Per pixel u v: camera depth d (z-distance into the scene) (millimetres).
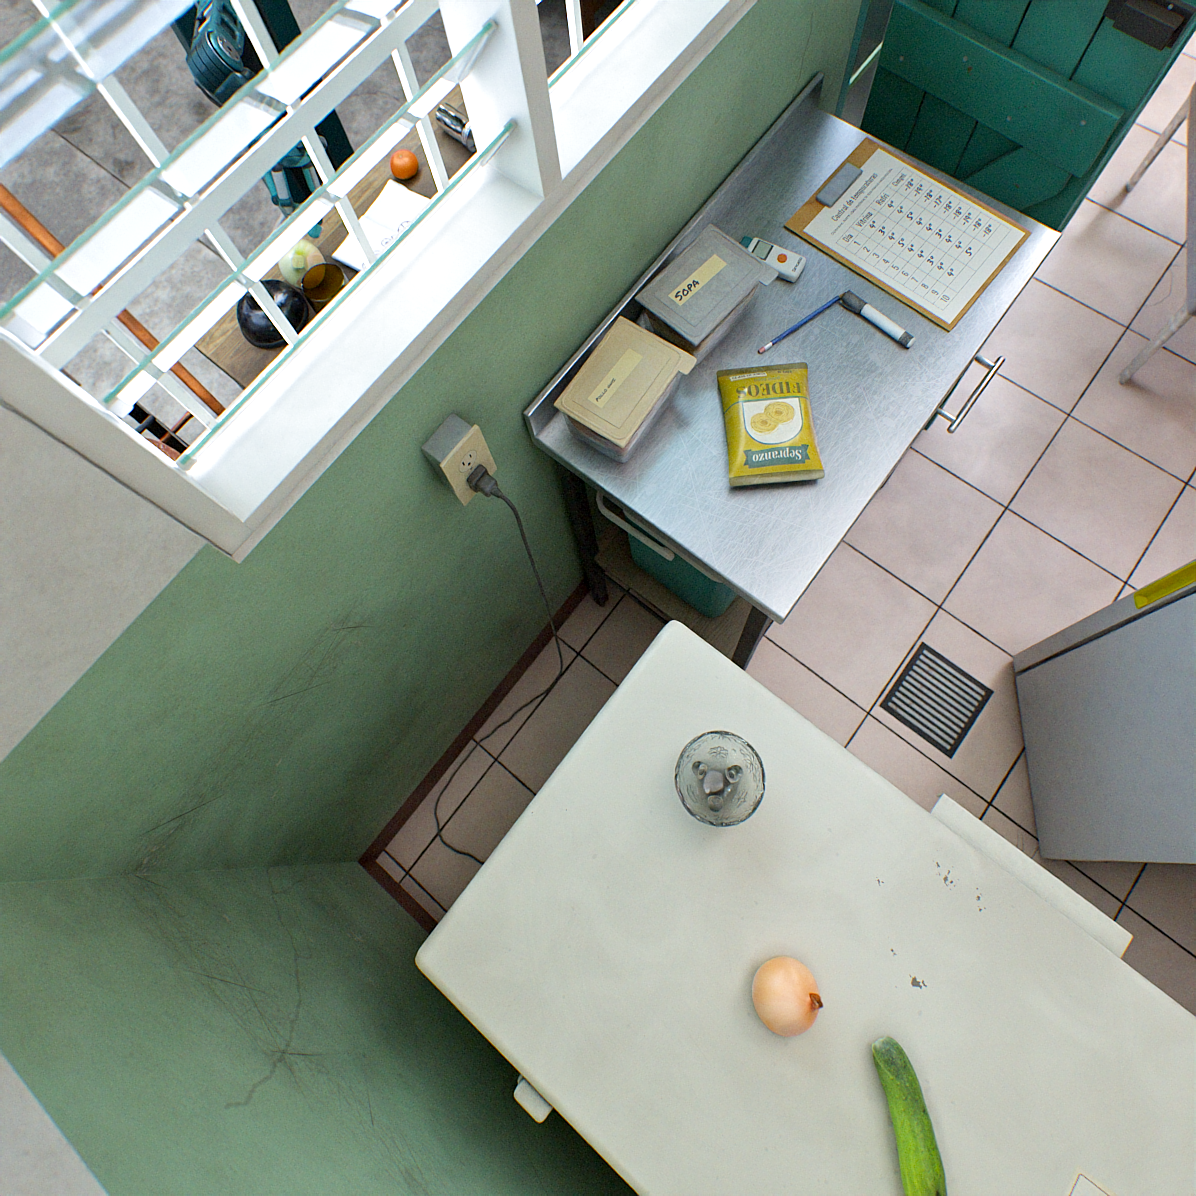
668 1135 866
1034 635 1856
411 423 903
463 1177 949
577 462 1137
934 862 931
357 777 1414
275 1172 723
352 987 1166
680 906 939
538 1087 894
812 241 1220
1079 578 1890
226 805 1072
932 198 1226
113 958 813
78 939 798
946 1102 855
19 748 697
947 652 1860
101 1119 630
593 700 1893
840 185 1239
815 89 1257
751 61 1064
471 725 1815
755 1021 894
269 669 960
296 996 1023
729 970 913
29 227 611
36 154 2626
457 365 911
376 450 878
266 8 1583
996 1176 831
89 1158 591
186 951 923
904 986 893
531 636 1793
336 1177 779
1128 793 1374
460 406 968
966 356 1140
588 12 2391
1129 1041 859
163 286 2403
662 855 959
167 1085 716
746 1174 849
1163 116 2299
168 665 799
